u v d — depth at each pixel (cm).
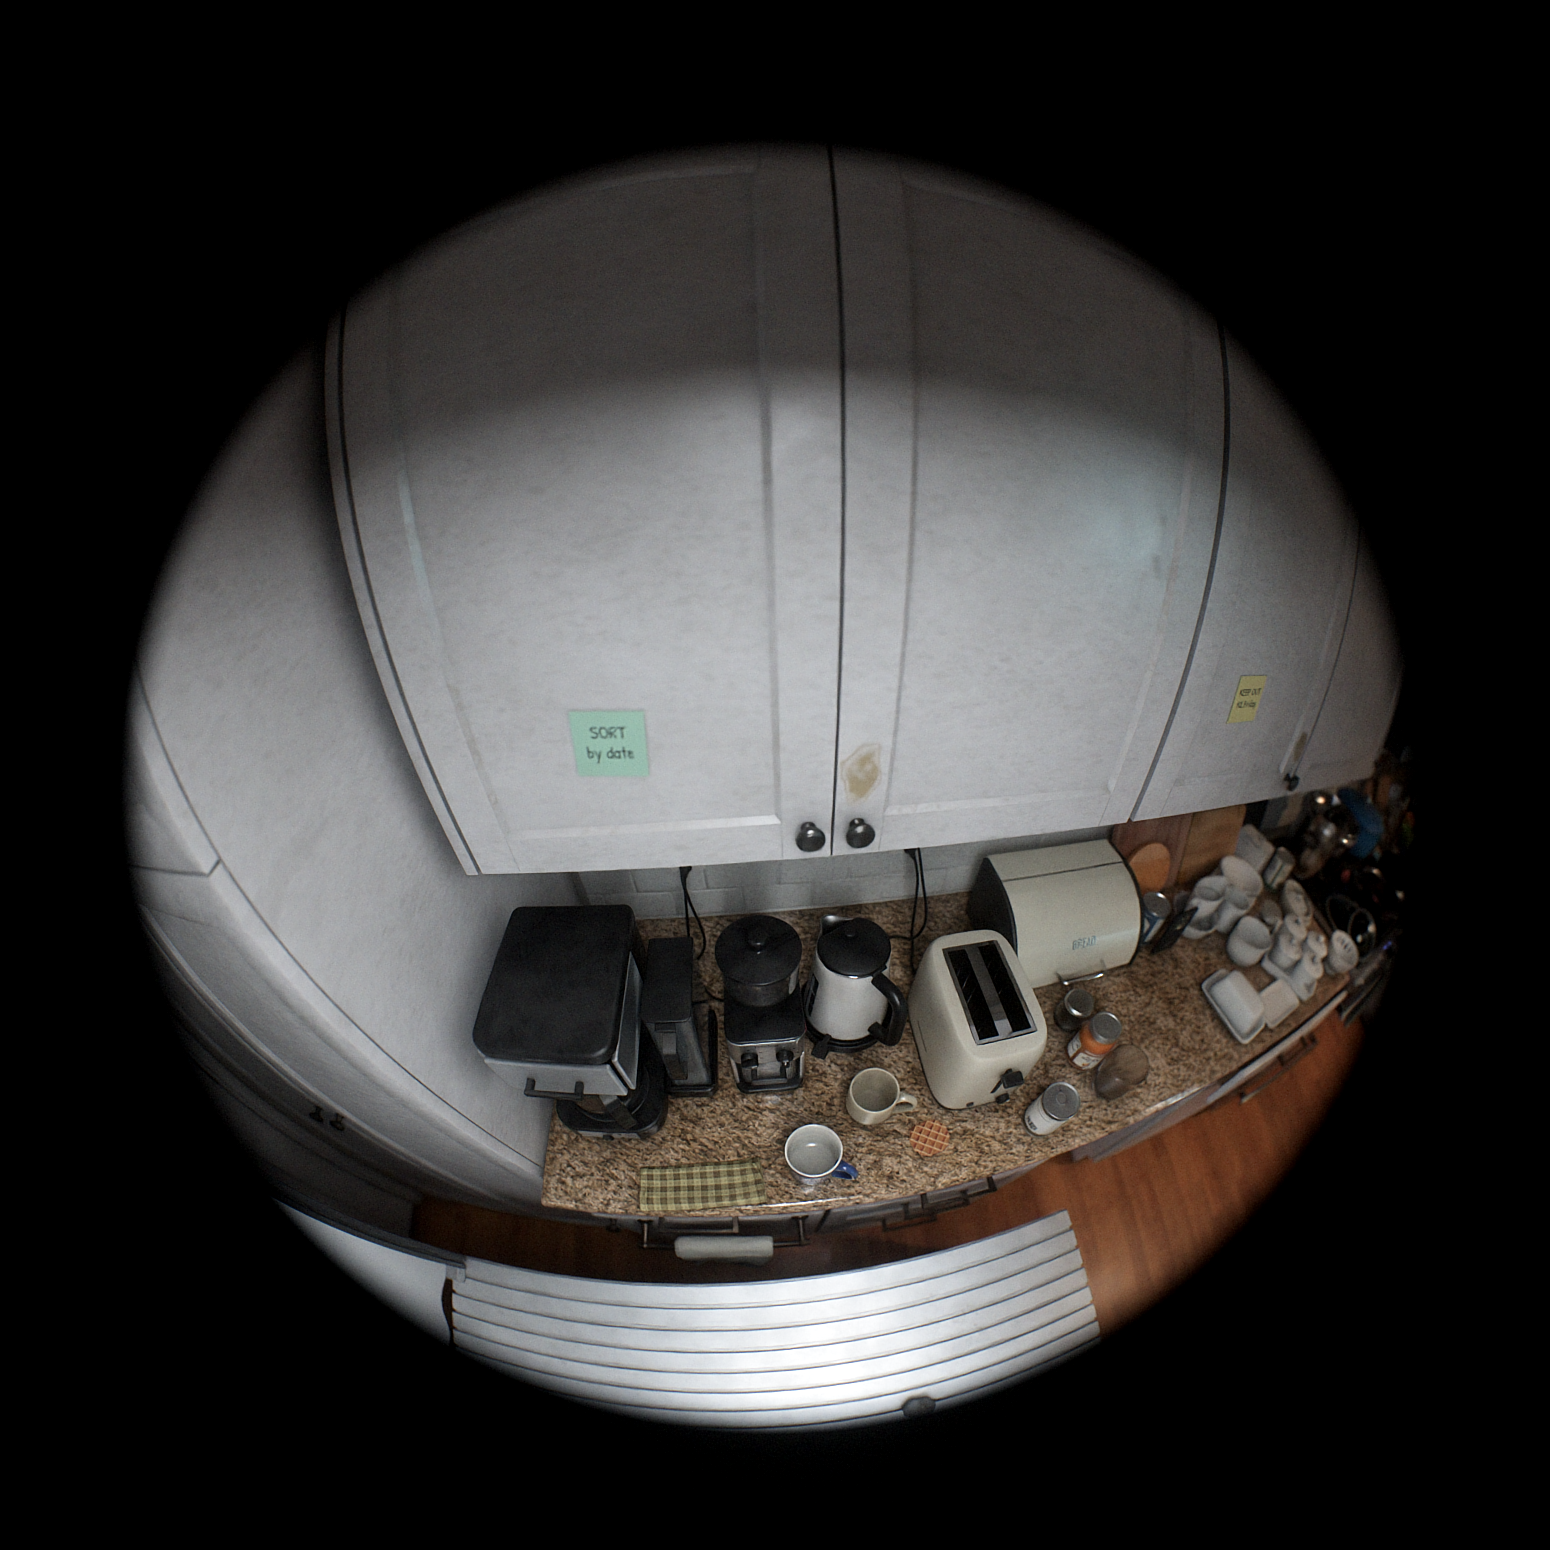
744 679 46.5
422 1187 95.7
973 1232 108.1
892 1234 111.8
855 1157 66.1
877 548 39.6
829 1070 79.6
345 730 38.3
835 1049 81.7
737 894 107.7
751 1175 63.5
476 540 36.3
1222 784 59.4
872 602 42.4
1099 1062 73.4
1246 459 31.7
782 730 49.2
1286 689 50.7
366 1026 35.6
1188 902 92.1
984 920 97.9
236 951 26.1
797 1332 46.0
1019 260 23.6
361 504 31.5
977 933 80.2
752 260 25.0
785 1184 62.9
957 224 22.0
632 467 34.7
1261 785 60.9
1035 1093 71.2
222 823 22.2
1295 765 59.3
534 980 57.9
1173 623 44.2
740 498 37.1
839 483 36.2
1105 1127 62.7
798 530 38.4
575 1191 60.2
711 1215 59.2
